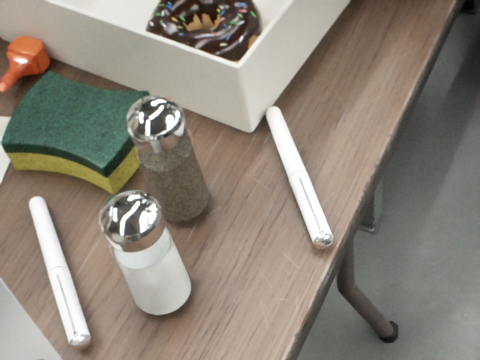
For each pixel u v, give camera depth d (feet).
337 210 1.642
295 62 1.795
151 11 1.941
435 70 5.098
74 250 1.637
